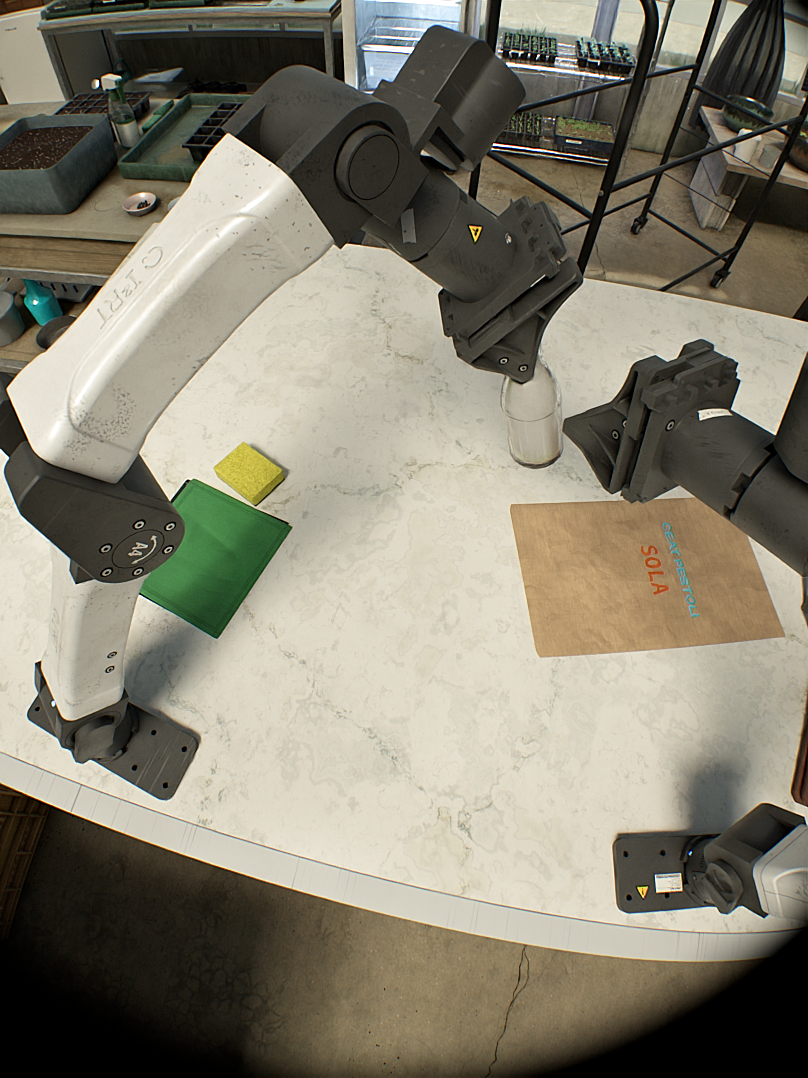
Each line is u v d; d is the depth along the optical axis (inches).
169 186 52.79
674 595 25.79
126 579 13.30
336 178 10.12
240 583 26.27
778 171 73.92
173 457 30.53
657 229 102.41
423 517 28.33
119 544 12.25
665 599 25.69
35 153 49.97
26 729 22.42
